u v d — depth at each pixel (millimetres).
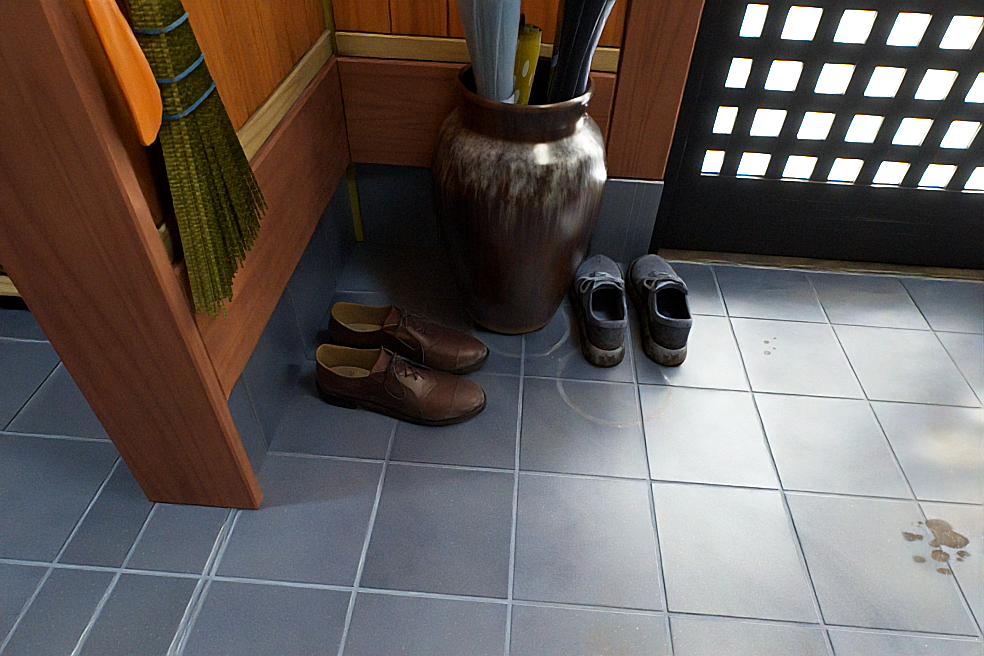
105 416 757
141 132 515
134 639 751
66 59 464
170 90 551
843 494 939
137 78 514
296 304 1030
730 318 1233
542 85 1021
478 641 763
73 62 468
